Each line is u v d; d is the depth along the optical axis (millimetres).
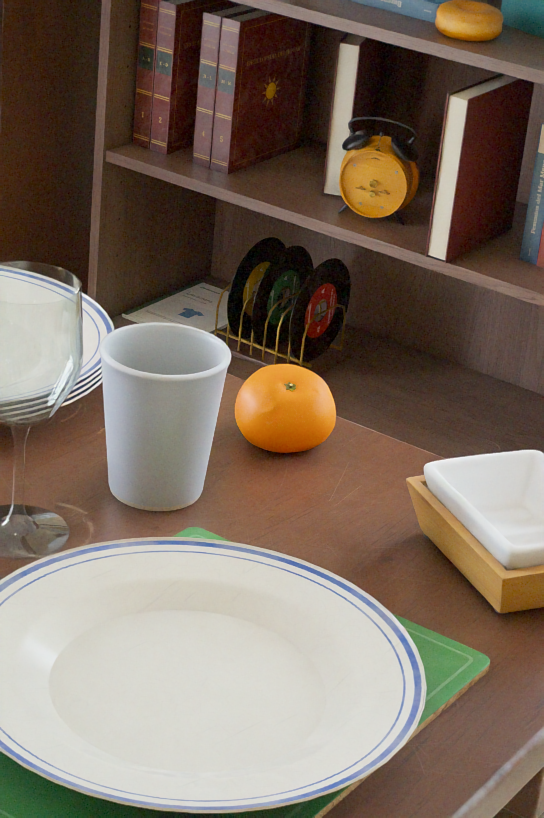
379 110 2965
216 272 3273
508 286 2559
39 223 3120
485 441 2789
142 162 2874
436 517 1123
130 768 893
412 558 1135
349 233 2687
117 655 994
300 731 946
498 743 971
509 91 2590
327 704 968
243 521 1157
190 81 2905
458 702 1001
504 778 950
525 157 2838
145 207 3051
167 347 1177
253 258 2950
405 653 991
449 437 2790
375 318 3103
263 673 991
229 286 2989
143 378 1105
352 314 3128
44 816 875
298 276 2991
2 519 1132
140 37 2871
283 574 1056
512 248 2680
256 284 3229
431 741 967
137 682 973
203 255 3243
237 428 1272
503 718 992
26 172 3047
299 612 1031
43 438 1232
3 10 2873
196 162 2886
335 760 906
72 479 1185
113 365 1114
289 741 938
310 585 1048
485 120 2556
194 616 1034
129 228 3033
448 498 1117
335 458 1245
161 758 916
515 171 2695
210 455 1232
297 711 963
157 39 2852
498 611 1080
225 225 3227
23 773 903
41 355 1304
